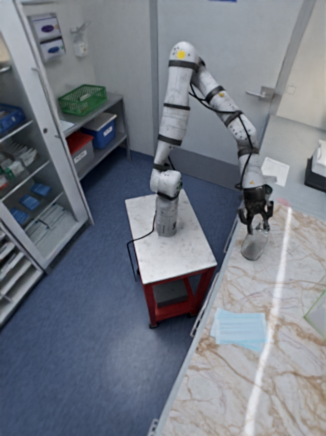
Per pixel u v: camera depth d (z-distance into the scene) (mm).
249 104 1707
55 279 1710
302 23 1206
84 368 1314
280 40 1311
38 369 1292
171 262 939
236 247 886
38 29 1412
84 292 1653
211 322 699
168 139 738
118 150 2780
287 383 576
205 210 2208
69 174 1562
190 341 1445
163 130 739
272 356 625
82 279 1722
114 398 1213
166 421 523
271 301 741
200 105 1904
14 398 1189
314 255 859
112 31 1755
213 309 727
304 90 1459
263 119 1738
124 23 1668
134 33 1697
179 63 649
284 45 1320
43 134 1235
